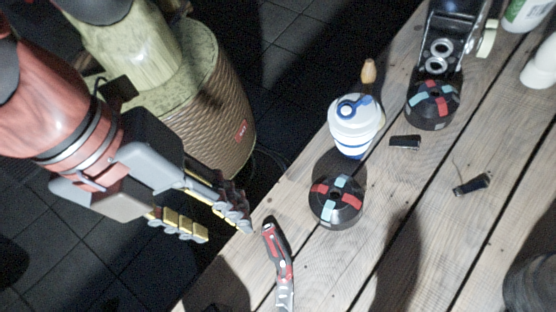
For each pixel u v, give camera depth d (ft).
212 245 4.292
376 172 2.024
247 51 6.622
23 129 0.671
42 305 4.839
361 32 6.358
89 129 0.731
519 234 1.733
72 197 0.865
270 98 5.967
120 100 0.983
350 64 6.033
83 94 0.708
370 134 1.756
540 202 1.791
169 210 1.207
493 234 1.753
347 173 2.053
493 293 1.627
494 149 1.974
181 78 2.244
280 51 6.478
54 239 5.314
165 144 0.884
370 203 1.939
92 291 4.806
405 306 1.662
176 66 2.233
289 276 1.761
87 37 1.929
